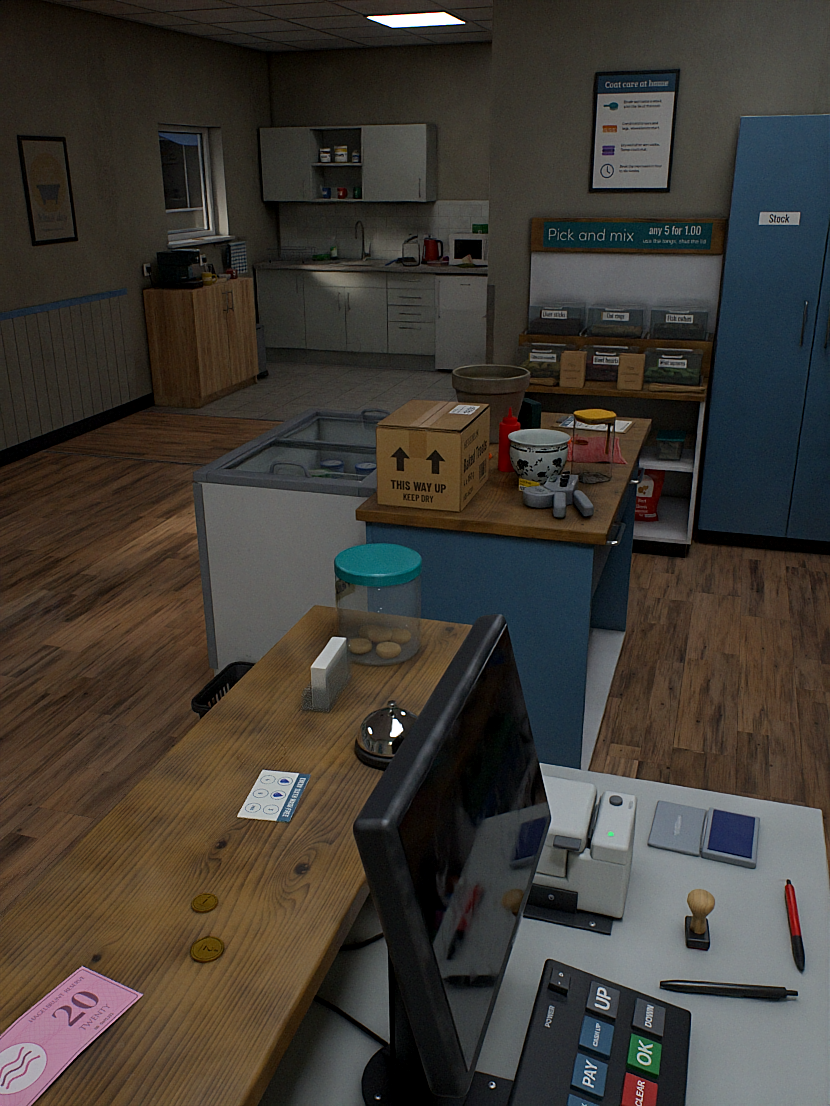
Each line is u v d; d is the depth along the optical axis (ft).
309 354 30.505
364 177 28.691
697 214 15.424
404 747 2.362
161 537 16.312
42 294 20.977
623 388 14.520
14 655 12.383
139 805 3.381
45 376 21.323
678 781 9.715
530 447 8.717
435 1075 2.275
